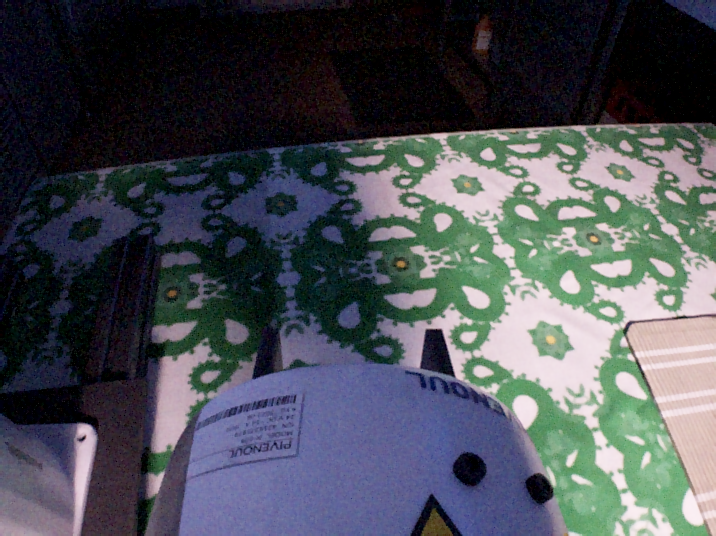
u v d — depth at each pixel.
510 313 0.333
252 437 0.068
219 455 0.067
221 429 0.072
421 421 0.070
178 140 1.960
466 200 0.421
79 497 0.200
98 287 0.341
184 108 2.157
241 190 0.424
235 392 0.081
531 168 0.460
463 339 0.317
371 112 2.123
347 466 0.061
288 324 0.323
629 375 0.298
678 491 0.242
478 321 0.328
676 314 0.334
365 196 0.421
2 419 0.174
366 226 0.394
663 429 0.270
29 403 0.236
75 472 0.208
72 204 0.409
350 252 0.372
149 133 2.002
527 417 0.278
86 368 0.260
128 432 0.229
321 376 0.078
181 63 2.528
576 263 0.369
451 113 2.137
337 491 0.058
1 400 0.236
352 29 2.906
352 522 0.054
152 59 2.580
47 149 1.601
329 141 1.961
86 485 0.205
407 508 0.056
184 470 0.069
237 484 0.061
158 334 0.314
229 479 0.063
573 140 0.501
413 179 0.441
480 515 0.058
